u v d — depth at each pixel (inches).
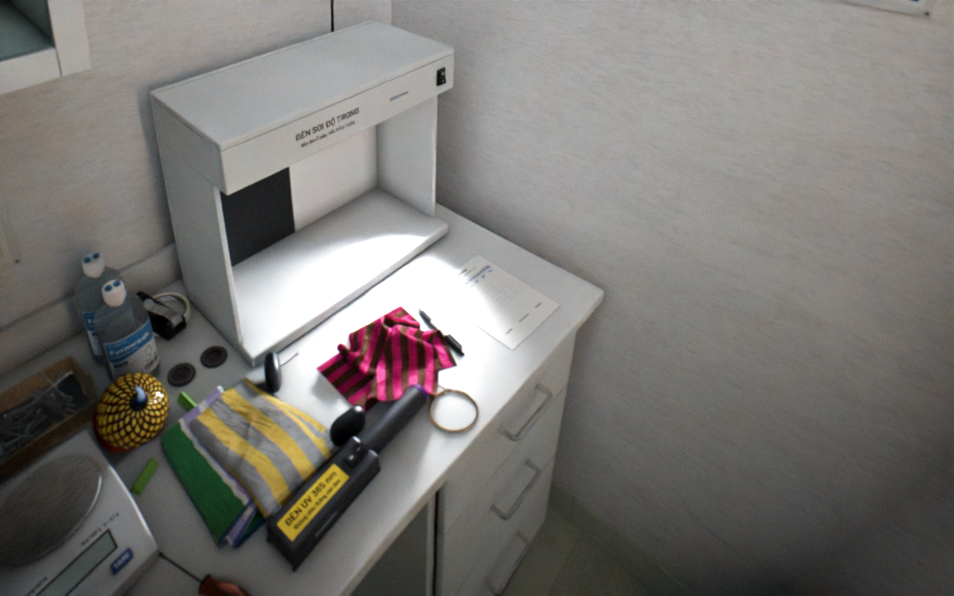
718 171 39.61
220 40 44.10
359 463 30.17
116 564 25.36
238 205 43.90
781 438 40.06
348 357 37.57
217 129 33.28
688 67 39.63
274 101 36.83
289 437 31.48
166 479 29.96
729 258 40.22
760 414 40.80
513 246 49.98
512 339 40.37
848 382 36.19
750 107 37.33
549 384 44.40
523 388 37.10
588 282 45.88
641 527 50.81
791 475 40.12
